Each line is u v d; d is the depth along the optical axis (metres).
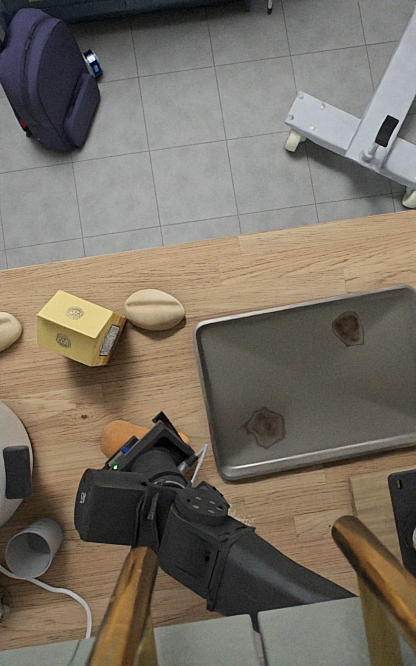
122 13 1.600
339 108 1.608
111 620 0.105
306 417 0.659
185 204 1.593
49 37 1.221
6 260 1.584
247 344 0.663
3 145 1.600
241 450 0.657
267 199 1.594
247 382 0.661
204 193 1.595
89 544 0.653
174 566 0.358
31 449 0.638
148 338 0.664
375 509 0.642
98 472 0.418
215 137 1.603
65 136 1.511
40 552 0.652
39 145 1.600
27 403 0.661
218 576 0.334
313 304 0.649
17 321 0.652
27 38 1.207
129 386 0.662
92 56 1.527
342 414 0.659
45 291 0.667
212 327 0.662
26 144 1.600
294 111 1.452
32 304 0.666
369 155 1.357
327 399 0.660
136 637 0.102
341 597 0.302
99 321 0.545
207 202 1.594
